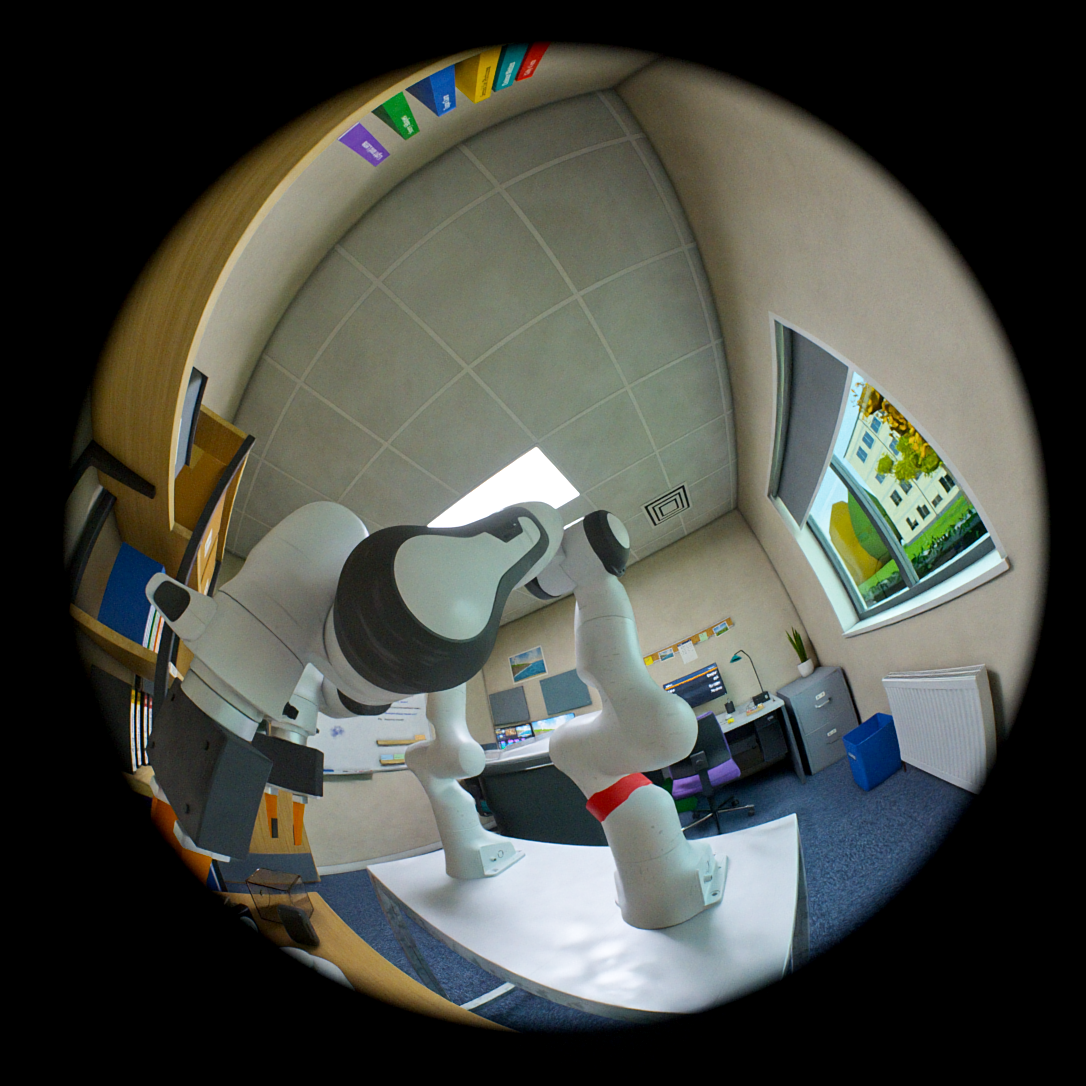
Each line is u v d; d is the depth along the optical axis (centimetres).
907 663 60.8
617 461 194.3
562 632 340.0
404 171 34.6
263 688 9.9
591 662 42.6
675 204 64.2
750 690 213.0
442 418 137.2
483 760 56.2
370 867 32.1
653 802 28.2
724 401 166.7
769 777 149.1
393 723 220.9
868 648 98.6
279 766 19.6
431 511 188.2
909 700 49.2
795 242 37.9
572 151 43.4
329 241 45.6
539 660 339.2
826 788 84.7
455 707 67.3
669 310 111.9
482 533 22.0
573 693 299.6
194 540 29.0
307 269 50.2
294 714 11.9
